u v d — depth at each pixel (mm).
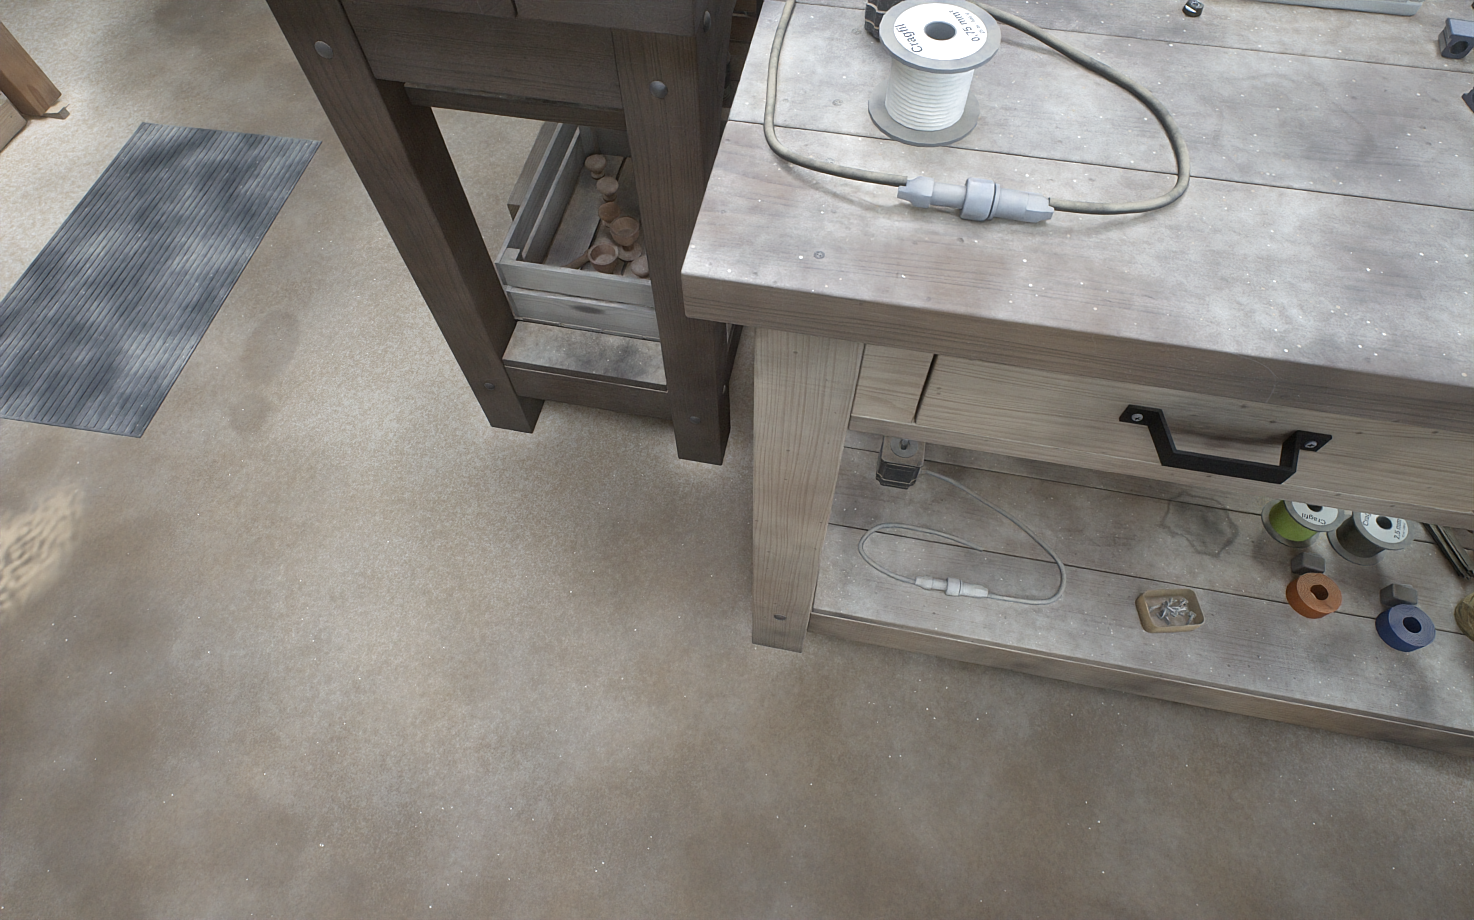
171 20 2065
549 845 1106
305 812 1131
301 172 1774
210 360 1525
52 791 1149
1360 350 443
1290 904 1060
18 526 1358
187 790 1148
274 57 1984
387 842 1111
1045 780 1139
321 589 1295
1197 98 549
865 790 1136
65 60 1989
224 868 1098
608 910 1067
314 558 1322
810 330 500
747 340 1532
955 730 1174
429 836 1114
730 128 540
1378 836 1098
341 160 1796
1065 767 1147
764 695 1203
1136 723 1176
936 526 1117
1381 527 1065
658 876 1086
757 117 546
